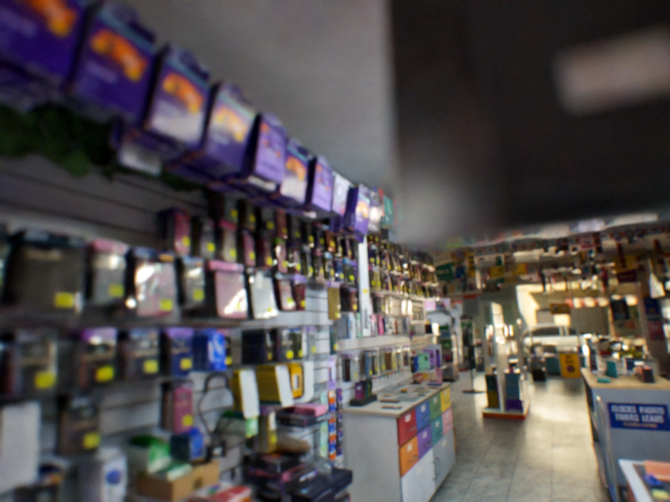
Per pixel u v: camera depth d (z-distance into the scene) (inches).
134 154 43.19
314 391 100.40
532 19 17.52
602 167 14.31
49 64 30.16
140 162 43.92
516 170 15.65
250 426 69.25
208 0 43.83
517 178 15.53
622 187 13.95
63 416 44.88
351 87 61.02
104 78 34.43
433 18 21.50
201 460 60.75
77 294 44.48
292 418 81.81
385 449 103.18
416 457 107.10
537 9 17.57
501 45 17.77
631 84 14.76
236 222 76.27
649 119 14.13
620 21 15.75
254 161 53.12
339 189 77.70
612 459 102.79
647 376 119.36
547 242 244.55
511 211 15.72
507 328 252.15
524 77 16.78
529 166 15.48
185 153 47.58
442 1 21.62
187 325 68.51
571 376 343.98
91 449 44.41
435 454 127.01
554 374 399.00
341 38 50.53
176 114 41.07
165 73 39.76
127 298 53.30
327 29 48.90
